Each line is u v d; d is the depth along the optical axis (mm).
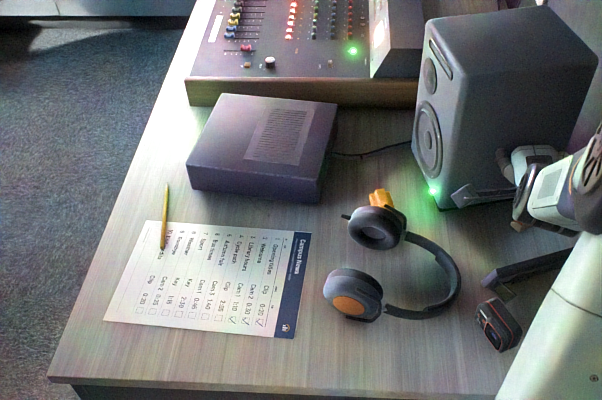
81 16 2964
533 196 631
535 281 927
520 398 344
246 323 893
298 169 1024
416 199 1062
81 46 2894
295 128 1102
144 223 1046
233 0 1474
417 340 863
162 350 867
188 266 974
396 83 1194
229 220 1043
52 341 1739
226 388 837
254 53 1300
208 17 1551
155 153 1177
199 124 1237
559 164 540
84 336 889
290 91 1225
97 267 981
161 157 1168
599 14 999
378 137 1186
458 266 954
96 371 848
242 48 1297
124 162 2284
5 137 2419
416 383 816
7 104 2579
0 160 2319
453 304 904
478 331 869
